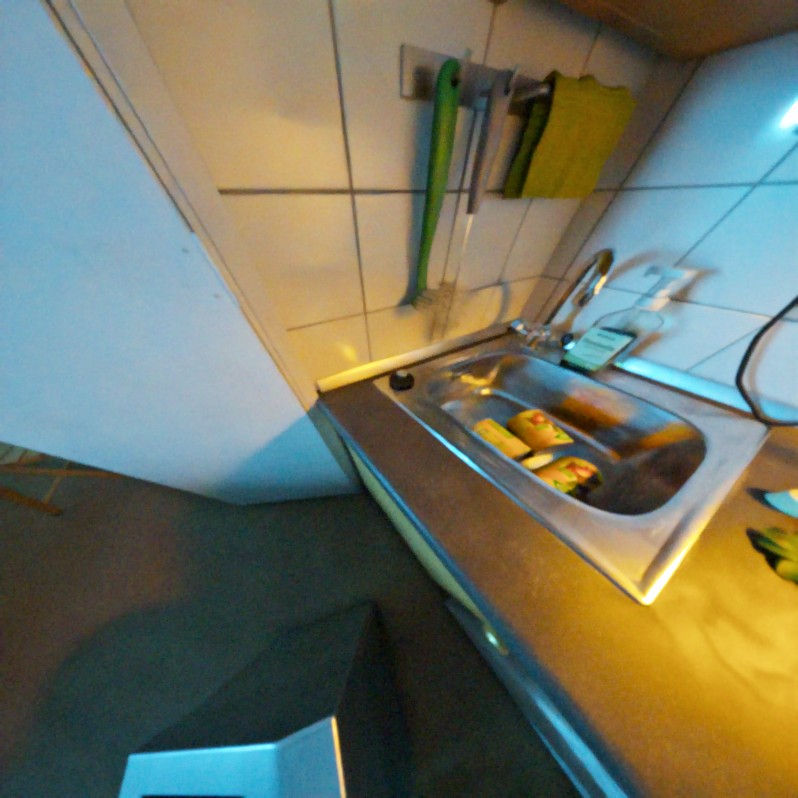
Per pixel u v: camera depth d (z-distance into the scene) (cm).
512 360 51.7
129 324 23.9
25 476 117.6
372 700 40.9
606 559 21.5
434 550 23.3
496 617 18.9
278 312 27.9
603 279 27.5
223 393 35.0
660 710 15.2
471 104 21.8
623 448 42.7
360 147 20.5
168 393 33.7
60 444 42.5
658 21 20.2
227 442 49.0
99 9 10.9
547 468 37.4
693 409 36.0
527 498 26.0
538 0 19.1
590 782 28.1
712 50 24.4
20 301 20.9
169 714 61.7
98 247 18.1
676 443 35.1
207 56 14.1
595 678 16.3
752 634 17.7
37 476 117.4
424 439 32.8
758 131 25.4
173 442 46.5
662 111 29.1
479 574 20.9
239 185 18.6
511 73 19.5
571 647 17.4
